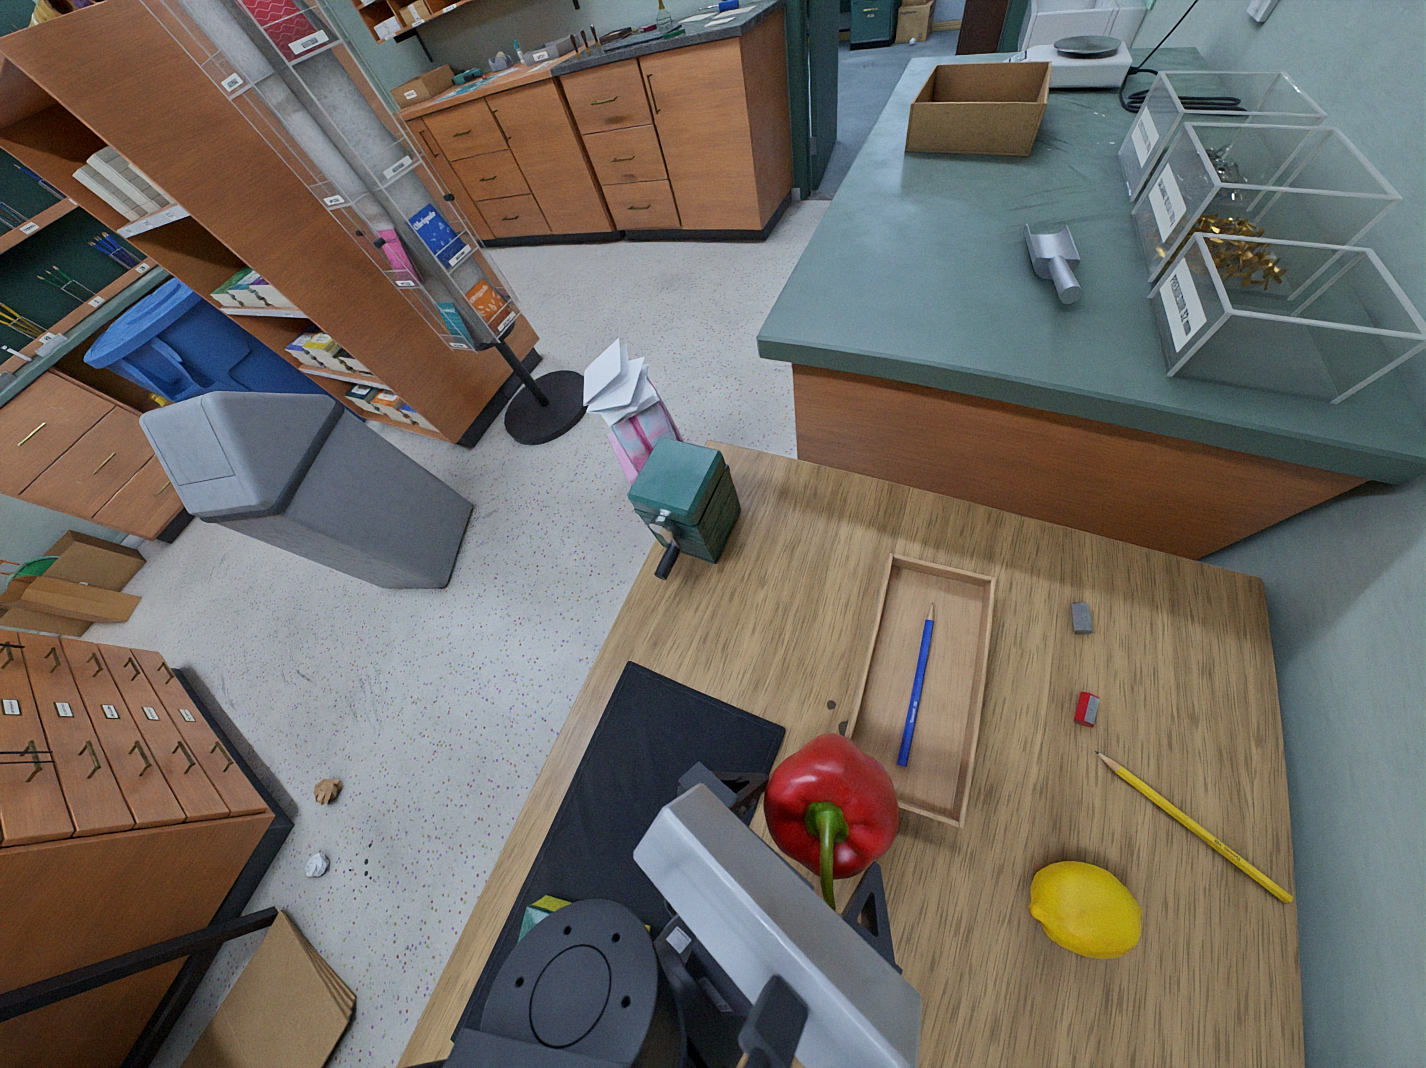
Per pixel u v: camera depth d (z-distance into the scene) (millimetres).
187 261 1234
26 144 881
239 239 893
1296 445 245
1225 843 245
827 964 94
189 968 912
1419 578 222
